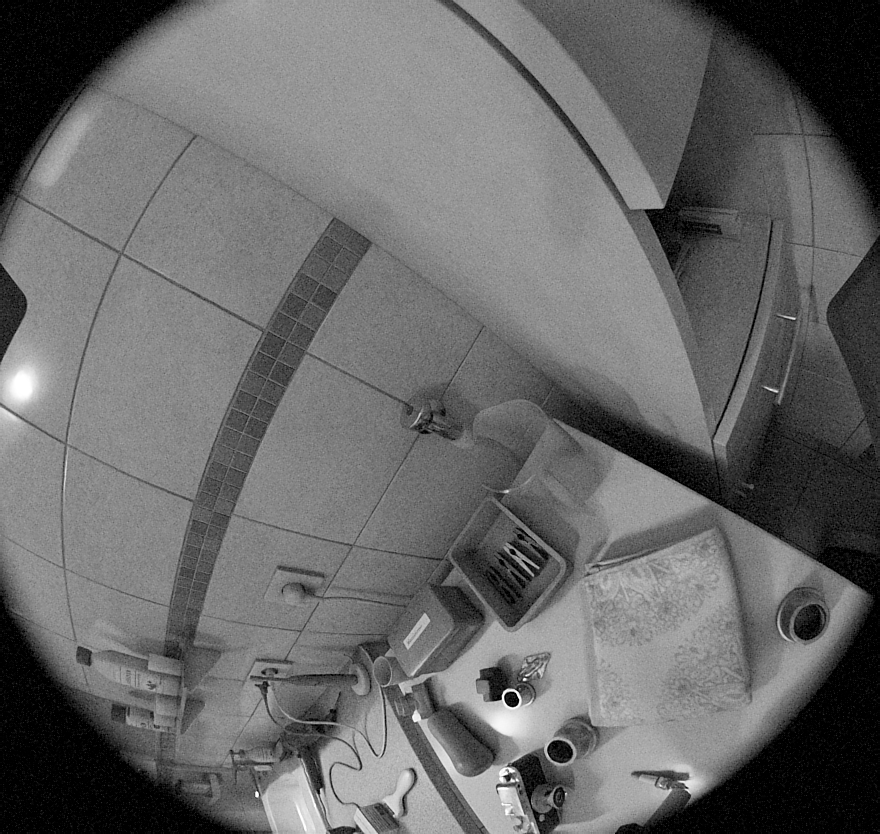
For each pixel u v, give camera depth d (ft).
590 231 0.456
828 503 1.617
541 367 1.658
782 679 0.394
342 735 1.572
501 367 1.673
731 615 0.601
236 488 1.215
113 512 0.936
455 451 1.710
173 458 1.042
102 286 0.720
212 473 1.144
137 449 0.951
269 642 1.552
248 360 1.097
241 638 1.445
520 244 0.633
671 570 0.838
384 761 1.236
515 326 1.241
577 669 0.974
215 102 0.473
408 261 1.178
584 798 0.565
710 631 0.627
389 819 0.897
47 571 0.737
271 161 0.761
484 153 0.409
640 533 1.085
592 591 1.007
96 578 0.916
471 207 0.590
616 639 0.847
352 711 1.643
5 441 0.565
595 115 0.247
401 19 0.201
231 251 0.938
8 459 0.582
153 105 0.511
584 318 0.794
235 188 0.859
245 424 1.164
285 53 0.290
